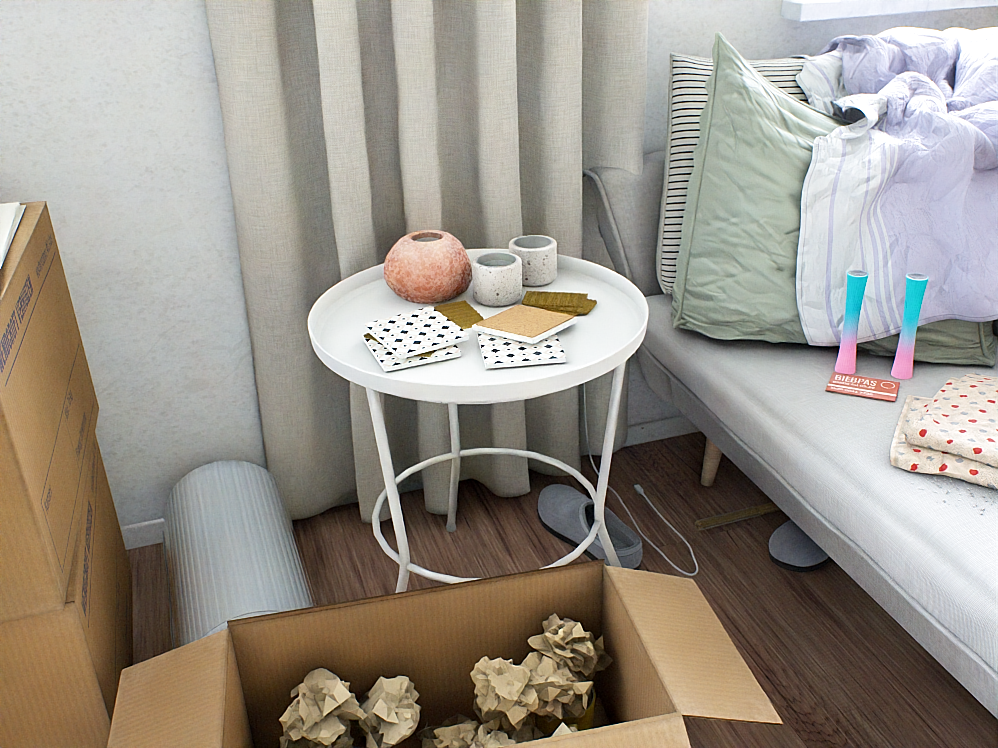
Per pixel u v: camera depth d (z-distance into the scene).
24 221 1.224
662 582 1.243
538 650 1.225
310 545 1.681
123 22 1.335
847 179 1.275
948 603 0.960
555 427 1.734
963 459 1.064
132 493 1.648
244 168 1.391
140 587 1.591
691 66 1.492
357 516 1.754
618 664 1.224
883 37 1.522
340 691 1.131
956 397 1.165
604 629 1.270
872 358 1.330
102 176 1.413
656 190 1.581
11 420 0.957
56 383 1.191
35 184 1.389
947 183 1.260
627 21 1.463
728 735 1.286
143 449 1.620
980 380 1.216
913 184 1.278
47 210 1.305
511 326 1.222
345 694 1.128
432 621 1.216
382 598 1.183
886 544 1.038
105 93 1.367
